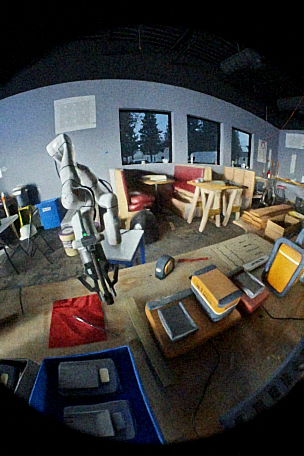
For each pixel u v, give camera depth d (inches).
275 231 28.36
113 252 34.21
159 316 13.19
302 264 11.21
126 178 133.54
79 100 84.42
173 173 147.08
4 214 83.68
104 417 4.59
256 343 10.34
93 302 16.76
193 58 86.81
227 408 5.70
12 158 83.60
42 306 15.19
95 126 101.30
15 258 74.09
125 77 85.44
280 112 148.41
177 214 127.74
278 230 27.43
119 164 125.17
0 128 65.90
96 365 8.27
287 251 13.41
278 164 192.95
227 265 22.05
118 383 7.33
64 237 71.69
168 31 52.84
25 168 93.15
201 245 84.09
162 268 19.60
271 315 12.71
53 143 17.77
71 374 7.00
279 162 193.07
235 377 7.95
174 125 122.84
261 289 13.82
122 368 9.72
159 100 105.91
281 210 41.86
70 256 77.89
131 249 35.15
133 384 8.40
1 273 56.54
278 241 14.53
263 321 12.36
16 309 13.14
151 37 60.33
